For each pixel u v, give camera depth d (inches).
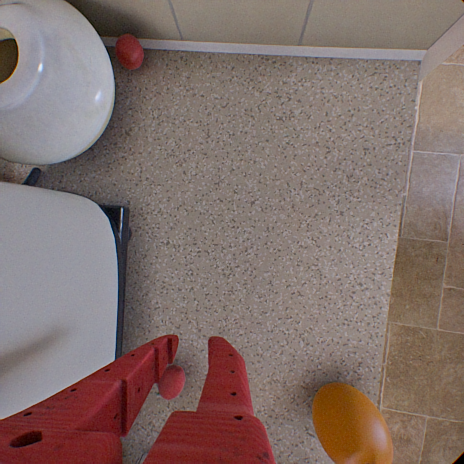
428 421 40.33
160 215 7.68
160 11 6.44
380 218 7.03
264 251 7.37
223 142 7.47
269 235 7.35
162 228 7.67
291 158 7.27
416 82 6.92
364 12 5.81
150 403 7.74
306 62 7.22
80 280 5.09
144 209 7.73
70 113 5.51
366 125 7.06
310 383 7.25
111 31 7.37
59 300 4.52
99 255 5.80
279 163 7.31
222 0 5.91
